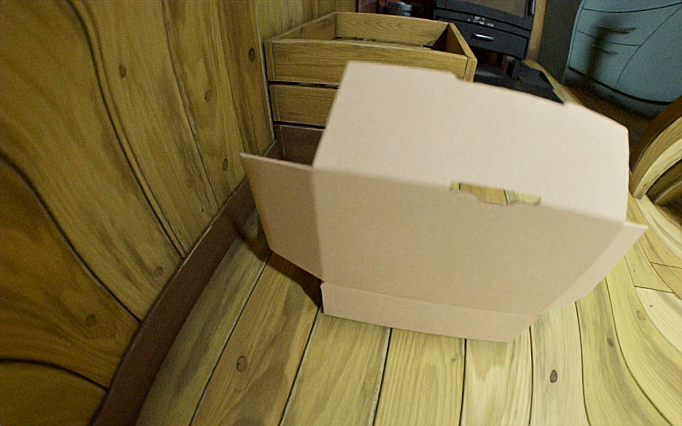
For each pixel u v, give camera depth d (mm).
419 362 392
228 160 499
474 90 194
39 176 169
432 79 198
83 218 234
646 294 425
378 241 286
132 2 209
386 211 252
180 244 414
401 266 310
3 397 164
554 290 285
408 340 417
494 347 400
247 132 542
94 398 231
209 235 468
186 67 342
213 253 489
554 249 238
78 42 170
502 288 302
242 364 386
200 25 339
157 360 360
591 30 1137
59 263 202
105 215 266
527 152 197
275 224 342
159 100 312
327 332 427
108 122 245
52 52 155
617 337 370
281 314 448
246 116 526
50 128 170
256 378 373
